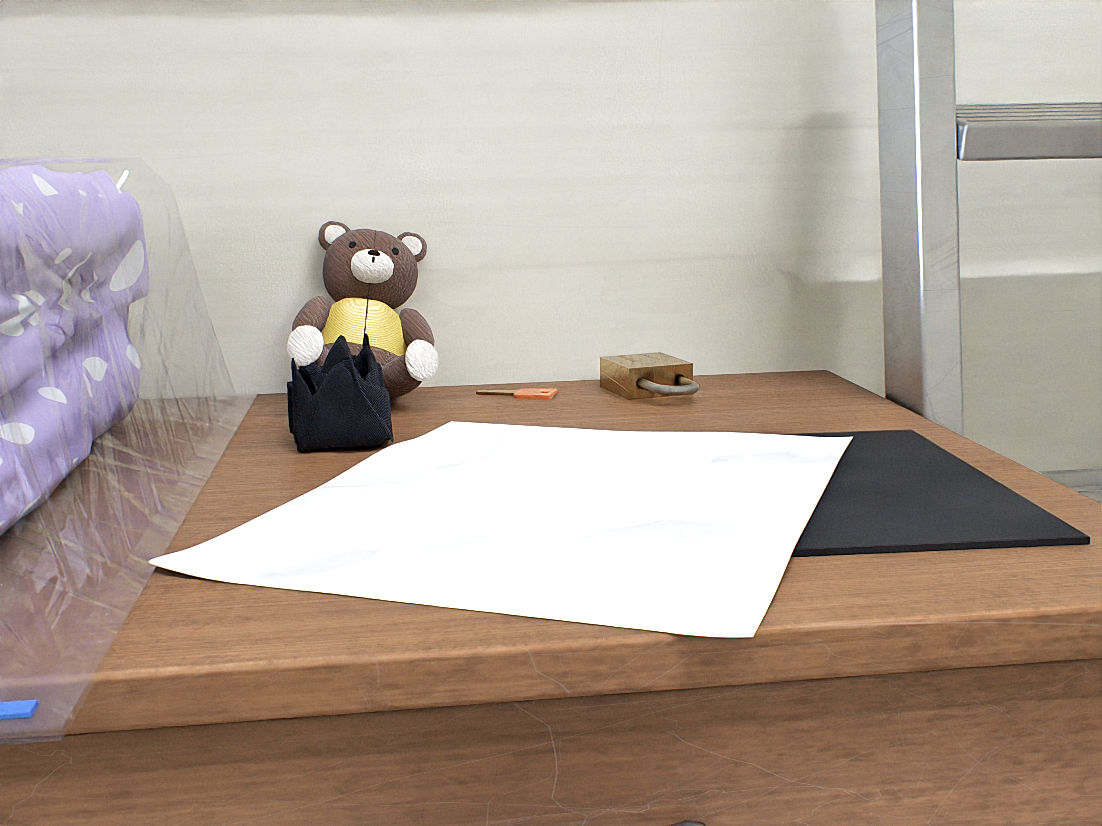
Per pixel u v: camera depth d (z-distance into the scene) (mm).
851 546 465
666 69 816
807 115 834
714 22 814
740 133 831
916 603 414
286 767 392
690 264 845
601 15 804
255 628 403
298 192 802
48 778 383
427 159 808
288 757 392
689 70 818
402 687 383
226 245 803
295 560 468
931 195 710
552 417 720
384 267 760
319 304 760
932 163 709
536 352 843
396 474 582
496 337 838
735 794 415
